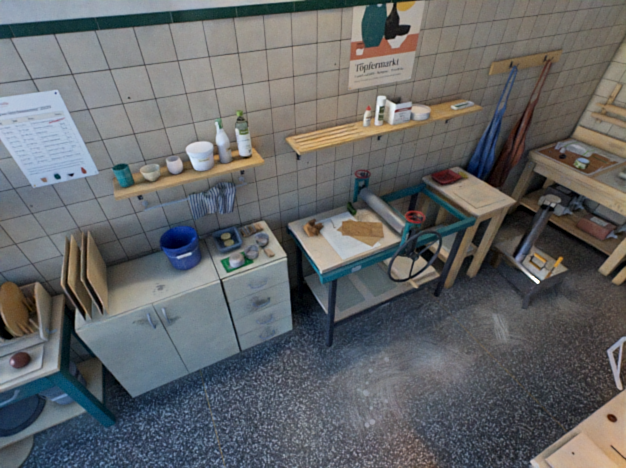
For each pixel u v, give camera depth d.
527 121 2.914
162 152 1.812
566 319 2.779
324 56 1.887
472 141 2.939
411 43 2.081
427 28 2.070
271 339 2.685
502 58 2.500
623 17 2.829
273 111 1.951
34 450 2.115
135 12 1.411
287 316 2.510
